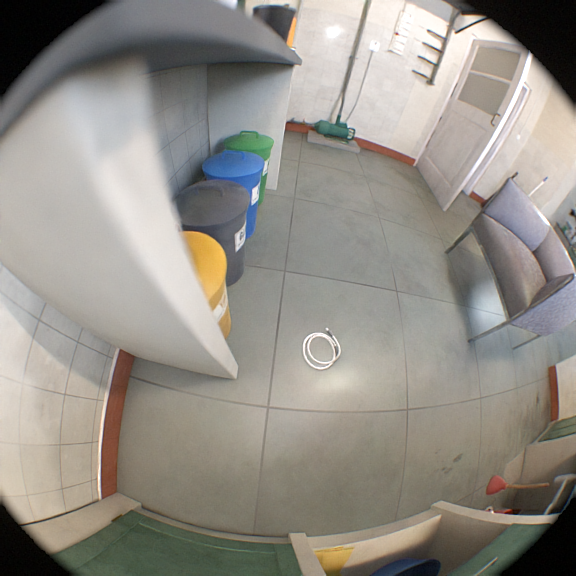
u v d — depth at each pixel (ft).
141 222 0.317
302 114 5.389
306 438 2.018
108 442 1.419
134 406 1.873
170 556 0.598
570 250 4.006
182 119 1.972
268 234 3.308
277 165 3.429
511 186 1.872
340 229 3.605
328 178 4.471
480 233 2.767
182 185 2.691
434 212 4.712
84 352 1.304
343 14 1.722
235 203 1.801
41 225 0.234
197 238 1.561
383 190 4.661
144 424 1.803
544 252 1.985
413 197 4.852
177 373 2.161
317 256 3.220
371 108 4.750
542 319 1.634
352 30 2.255
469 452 1.923
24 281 0.551
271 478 1.753
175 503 1.404
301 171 4.466
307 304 2.803
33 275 0.466
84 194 0.196
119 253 0.329
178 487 1.523
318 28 2.392
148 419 1.843
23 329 0.629
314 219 3.634
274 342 2.505
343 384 2.359
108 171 0.193
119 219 0.257
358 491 1.722
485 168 5.116
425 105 3.995
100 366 1.528
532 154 2.749
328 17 1.933
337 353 2.493
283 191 3.946
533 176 3.157
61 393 0.949
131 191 0.262
